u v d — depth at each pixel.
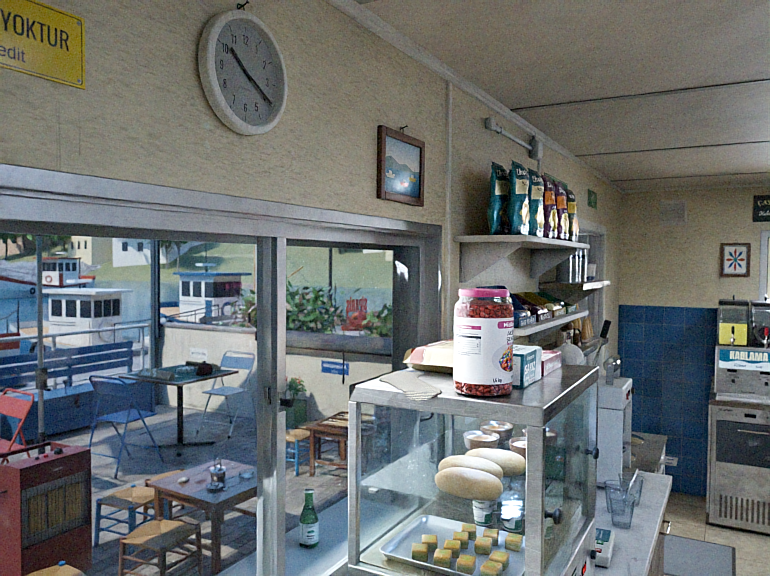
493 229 2.053
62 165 0.865
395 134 1.676
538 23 1.616
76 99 0.881
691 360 4.950
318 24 1.386
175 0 1.032
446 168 2.014
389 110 1.679
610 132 2.935
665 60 1.900
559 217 2.521
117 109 0.940
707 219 4.869
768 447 4.174
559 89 2.223
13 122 0.805
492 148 2.402
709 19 1.582
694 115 2.592
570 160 3.554
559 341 2.982
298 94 1.328
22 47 0.810
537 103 2.418
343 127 1.484
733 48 1.791
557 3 1.492
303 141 1.347
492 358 1.325
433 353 1.633
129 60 0.956
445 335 2.031
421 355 1.643
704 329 4.900
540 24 1.623
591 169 3.975
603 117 2.639
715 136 3.008
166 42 1.018
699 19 1.582
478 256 2.114
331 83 1.436
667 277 5.019
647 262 5.089
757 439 4.204
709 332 4.883
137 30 0.968
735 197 4.773
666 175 4.320
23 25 0.810
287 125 1.298
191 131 1.069
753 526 4.248
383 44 1.643
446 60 1.915
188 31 1.058
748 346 4.416
